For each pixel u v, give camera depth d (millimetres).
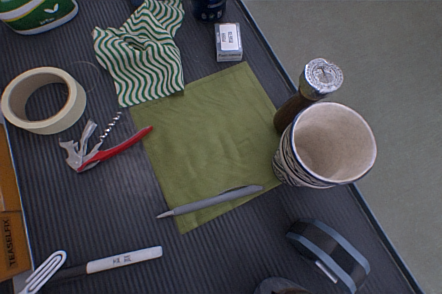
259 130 325
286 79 349
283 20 1522
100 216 284
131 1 383
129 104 331
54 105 329
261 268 271
